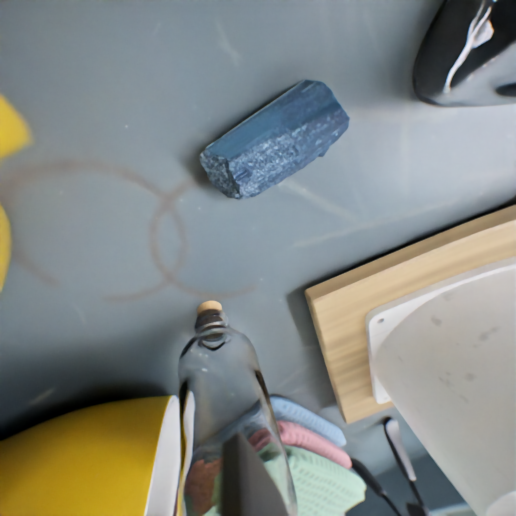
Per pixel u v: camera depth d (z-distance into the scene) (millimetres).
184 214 134
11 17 93
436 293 180
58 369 171
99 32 95
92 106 103
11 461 154
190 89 106
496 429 146
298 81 113
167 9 95
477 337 159
